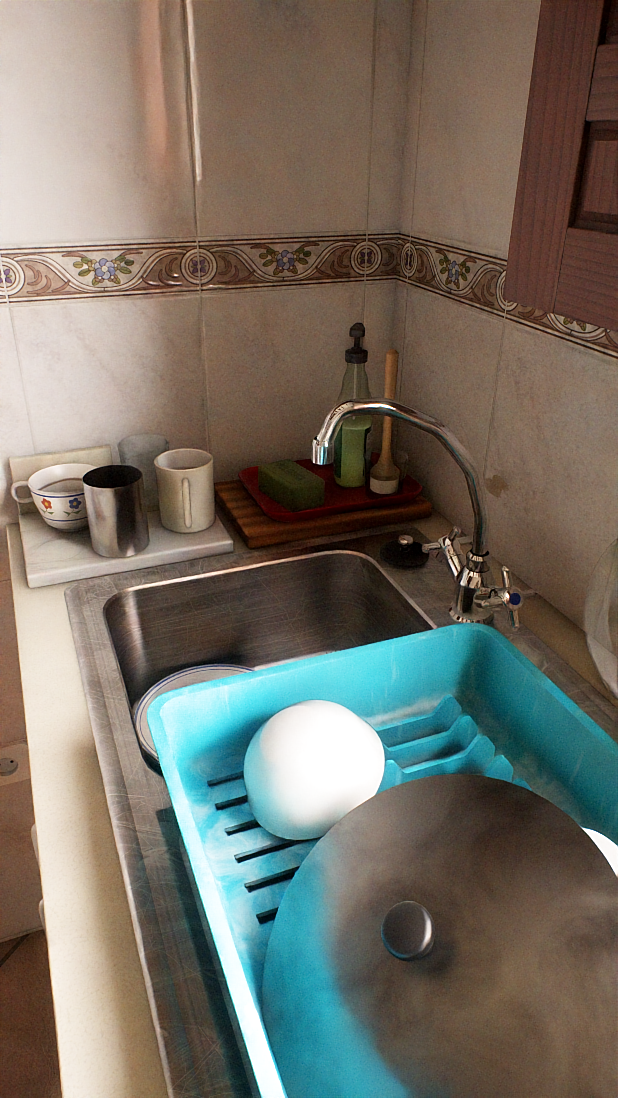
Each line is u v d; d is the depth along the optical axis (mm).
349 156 1050
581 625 890
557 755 656
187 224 1014
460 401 1049
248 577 1011
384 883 493
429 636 733
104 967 527
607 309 641
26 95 885
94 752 707
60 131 914
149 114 939
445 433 772
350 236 1103
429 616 905
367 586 1043
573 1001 404
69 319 1015
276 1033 473
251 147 999
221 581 999
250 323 1109
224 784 664
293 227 1067
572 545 880
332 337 1166
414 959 429
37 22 857
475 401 1015
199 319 1079
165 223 1004
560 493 884
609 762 600
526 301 726
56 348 1026
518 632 878
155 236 1007
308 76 985
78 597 934
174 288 1046
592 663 832
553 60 638
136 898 569
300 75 981
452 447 782
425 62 987
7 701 1254
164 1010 497
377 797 556
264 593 1031
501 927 440
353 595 1066
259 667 1075
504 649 717
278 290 1101
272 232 1060
